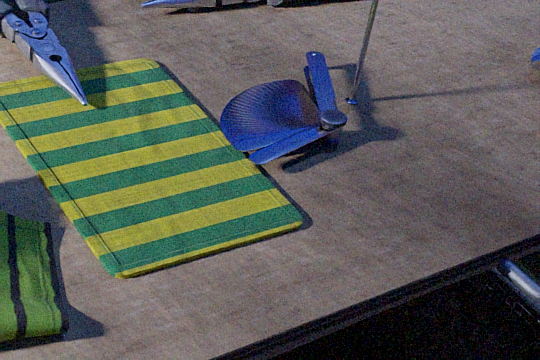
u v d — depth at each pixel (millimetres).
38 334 552
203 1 859
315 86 778
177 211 655
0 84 733
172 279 610
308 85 801
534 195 737
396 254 661
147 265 612
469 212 709
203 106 758
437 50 881
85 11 838
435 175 736
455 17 935
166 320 583
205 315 591
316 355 1271
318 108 778
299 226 665
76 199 648
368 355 1292
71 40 800
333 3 918
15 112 710
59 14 828
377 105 797
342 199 697
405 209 700
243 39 843
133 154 694
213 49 823
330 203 691
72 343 559
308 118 763
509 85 854
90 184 662
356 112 784
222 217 657
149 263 613
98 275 603
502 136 791
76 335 564
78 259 611
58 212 640
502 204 722
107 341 564
